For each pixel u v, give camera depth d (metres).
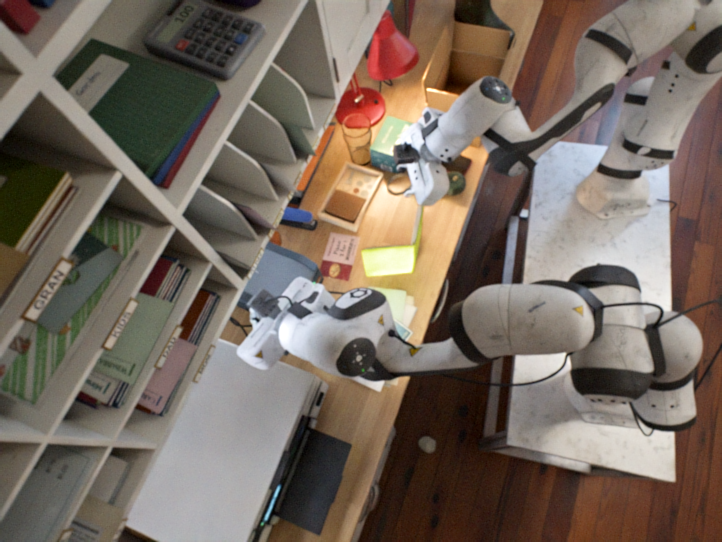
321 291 0.847
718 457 1.683
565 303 0.640
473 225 2.138
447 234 1.294
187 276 0.630
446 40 1.339
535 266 1.405
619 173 1.275
